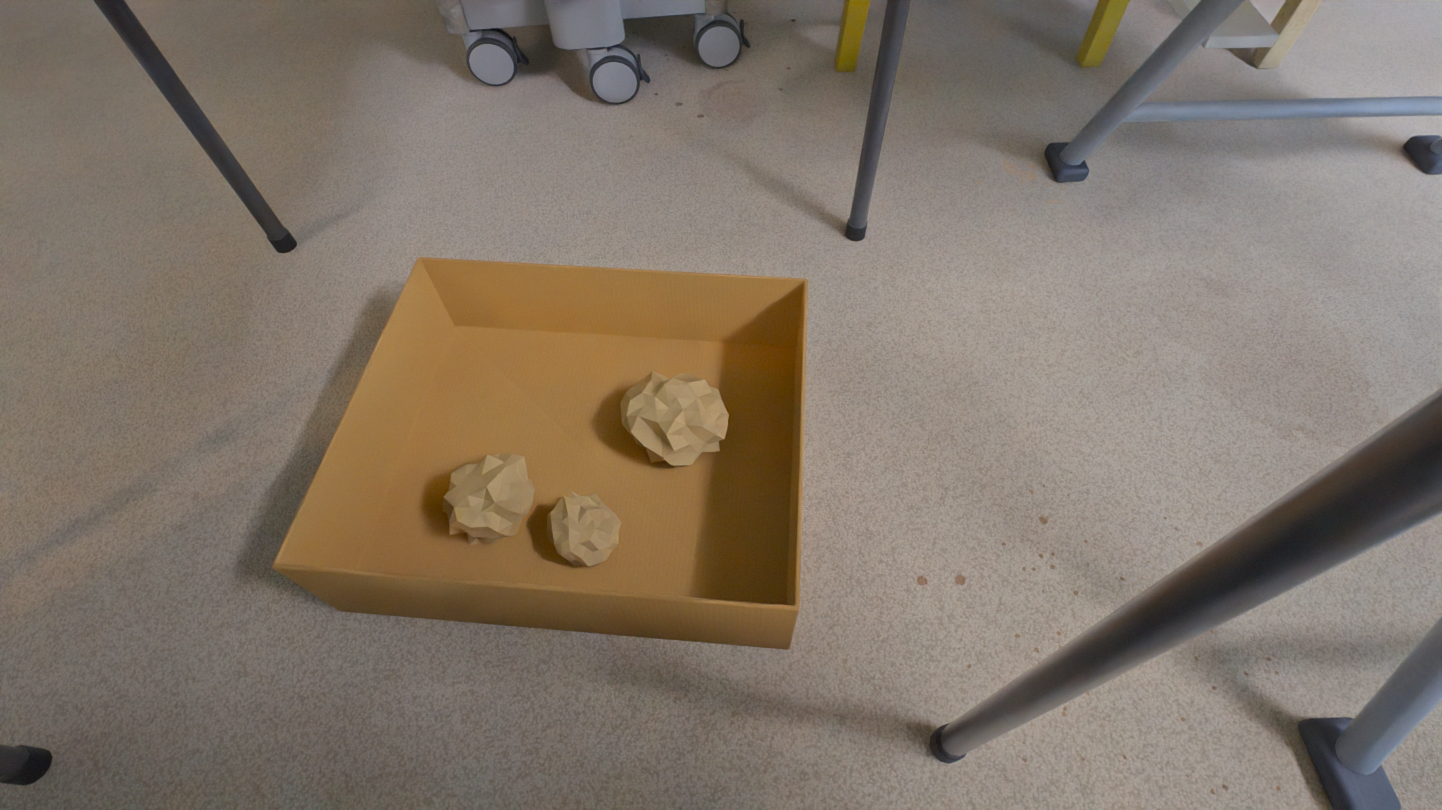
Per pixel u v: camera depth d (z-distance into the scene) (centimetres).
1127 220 89.4
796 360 75.7
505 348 77.9
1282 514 19.9
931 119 102.0
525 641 60.1
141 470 70.0
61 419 73.5
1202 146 97.9
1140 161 96.1
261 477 69.4
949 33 115.5
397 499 67.4
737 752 55.0
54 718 56.9
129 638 60.5
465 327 79.7
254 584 63.2
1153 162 96.0
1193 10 66.6
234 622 61.2
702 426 65.4
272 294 83.5
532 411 73.1
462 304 76.7
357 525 63.2
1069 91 105.7
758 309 73.2
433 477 68.8
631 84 101.9
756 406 73.2
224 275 85.3
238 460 70.5
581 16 93.5
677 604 51.6
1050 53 111.7
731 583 62.4
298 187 94.6
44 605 62.3
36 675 58.9
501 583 51.8
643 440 65.6
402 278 84.8
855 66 108.4
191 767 54.8
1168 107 81.7
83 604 62.3
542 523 65.9
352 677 58.5
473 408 73.4
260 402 74.5
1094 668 30.9
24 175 96.6
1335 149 97.2
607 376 75.6
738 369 76.0
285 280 84.7
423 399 73.9
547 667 58.8
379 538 65.2
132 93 107.7
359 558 63.9
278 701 57.5
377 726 56.4
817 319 80.4
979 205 91.3
